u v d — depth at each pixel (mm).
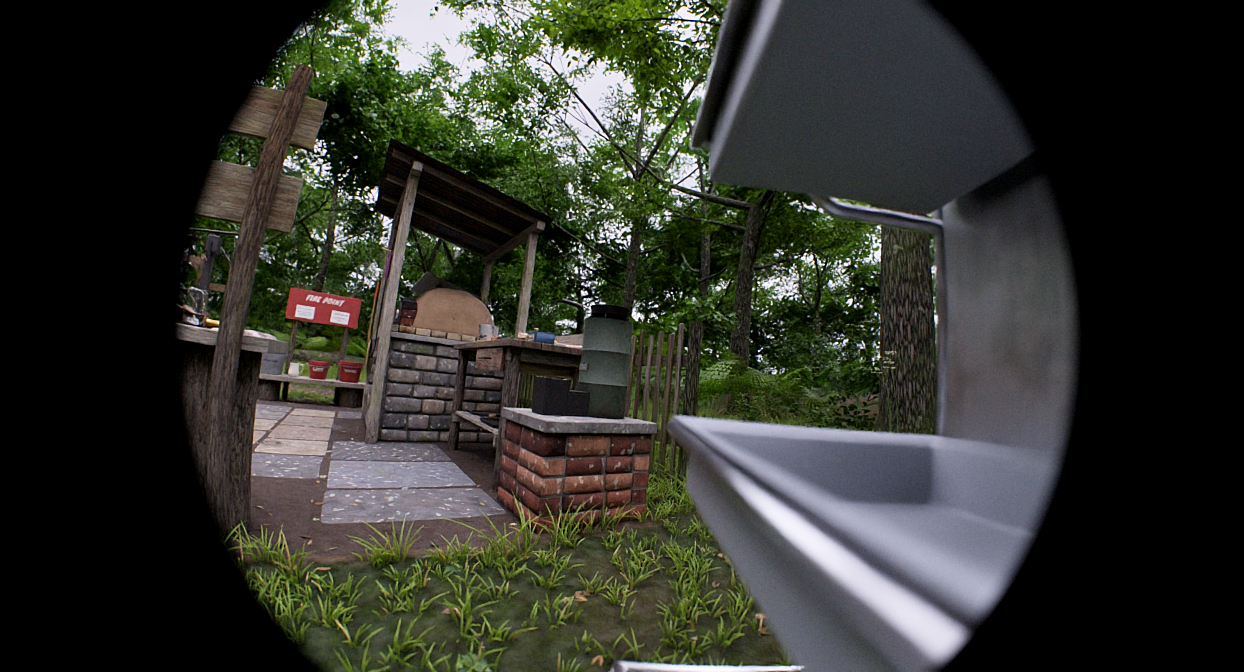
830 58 324
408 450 2675
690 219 11951
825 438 541
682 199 11324
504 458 1866
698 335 2492
